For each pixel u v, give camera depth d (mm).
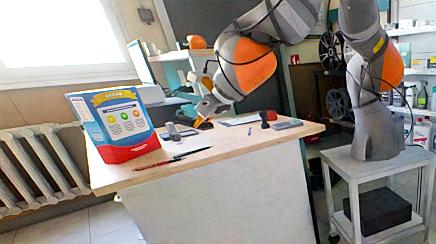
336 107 3348
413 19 2214
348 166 1100
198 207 835
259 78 776
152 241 770
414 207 1885
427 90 2611
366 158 1140
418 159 1138
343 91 3263
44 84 1775
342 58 2964
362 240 1247
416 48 2529
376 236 1268
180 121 877
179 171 766
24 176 1874
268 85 3103
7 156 1793
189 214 822
